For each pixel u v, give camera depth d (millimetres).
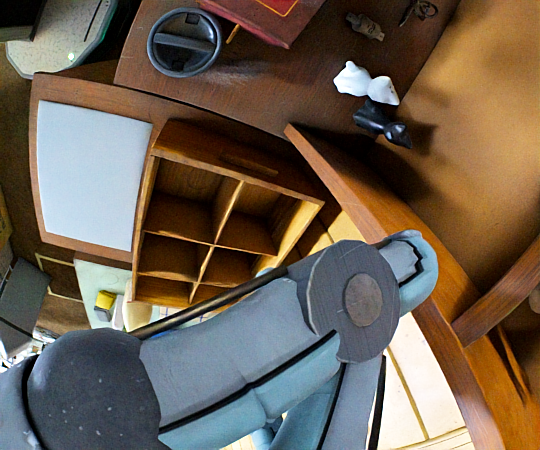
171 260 510
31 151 313
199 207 500
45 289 1319
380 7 219
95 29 465
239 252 644
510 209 169
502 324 151
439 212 256
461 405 71
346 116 341
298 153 503
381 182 324
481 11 160
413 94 310
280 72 277
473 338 83
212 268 554
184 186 481
